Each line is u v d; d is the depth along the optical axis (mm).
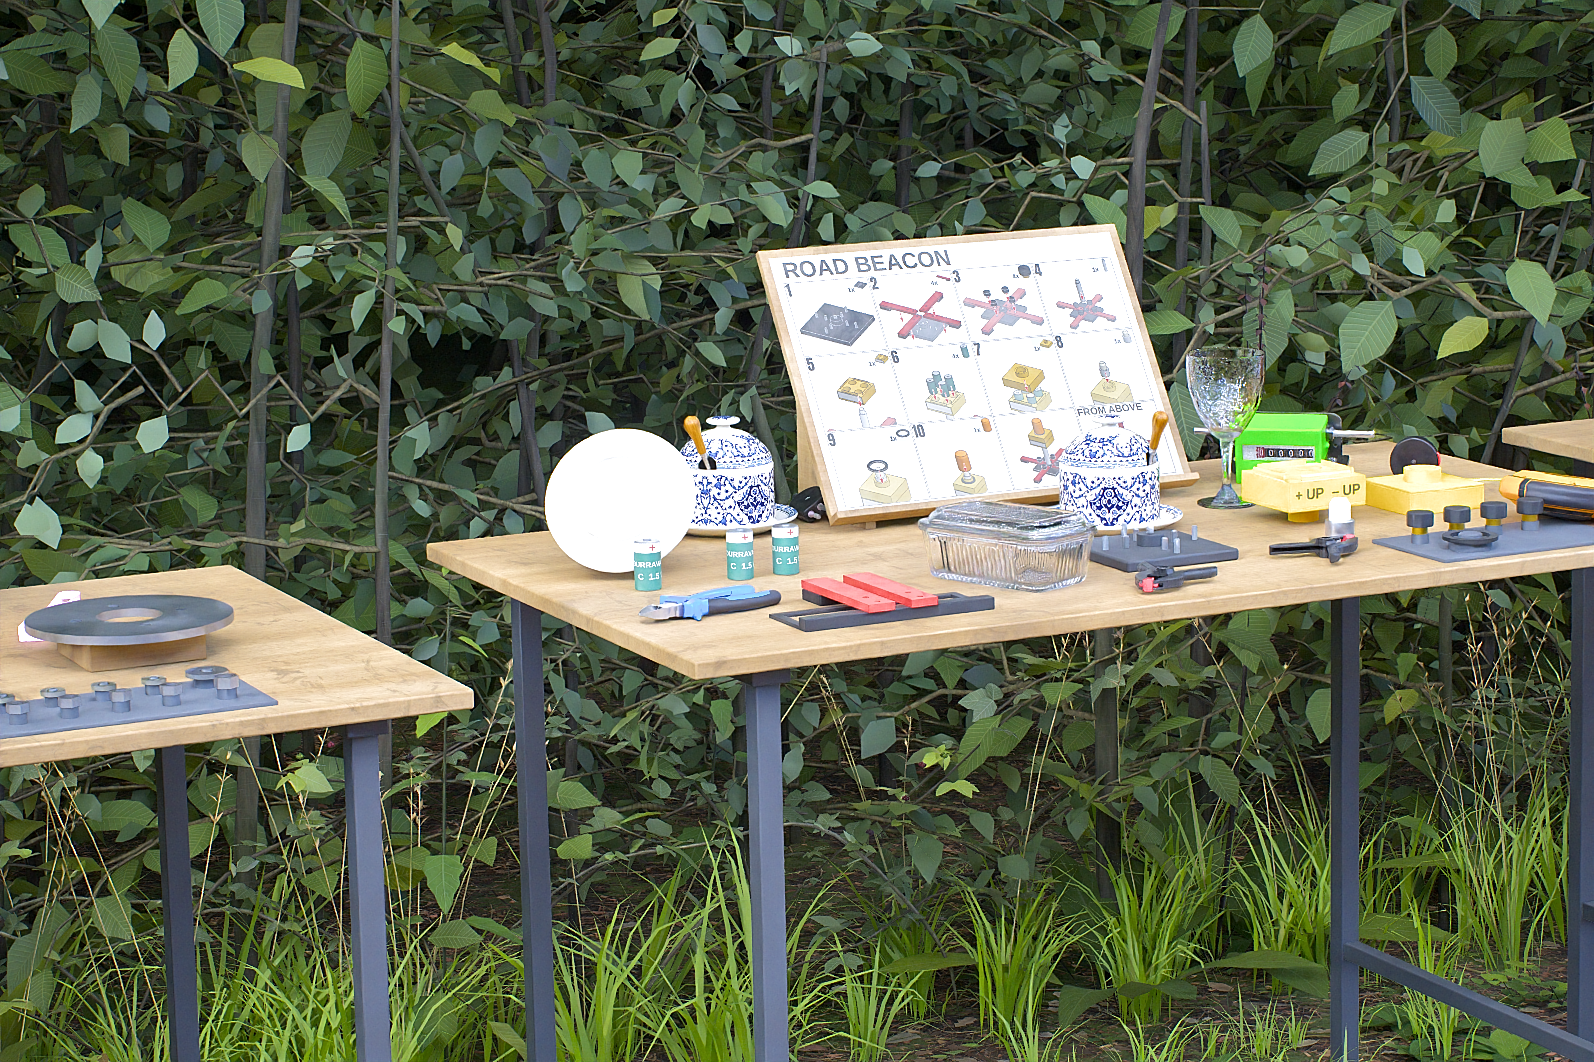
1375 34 5378
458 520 5279
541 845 4336
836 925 5034
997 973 5036
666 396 5889
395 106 4627
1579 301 5552
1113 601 3915
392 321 4522
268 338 4722
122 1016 4695
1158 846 5355
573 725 5147
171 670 3702
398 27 4596
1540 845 5699
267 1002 4876
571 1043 4766
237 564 5097
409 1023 4745
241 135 5049
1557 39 6586
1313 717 5315
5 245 9682
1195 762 5286
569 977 4924
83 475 4591
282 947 4929
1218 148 6553
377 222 5163
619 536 4056
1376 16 5397
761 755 3778
